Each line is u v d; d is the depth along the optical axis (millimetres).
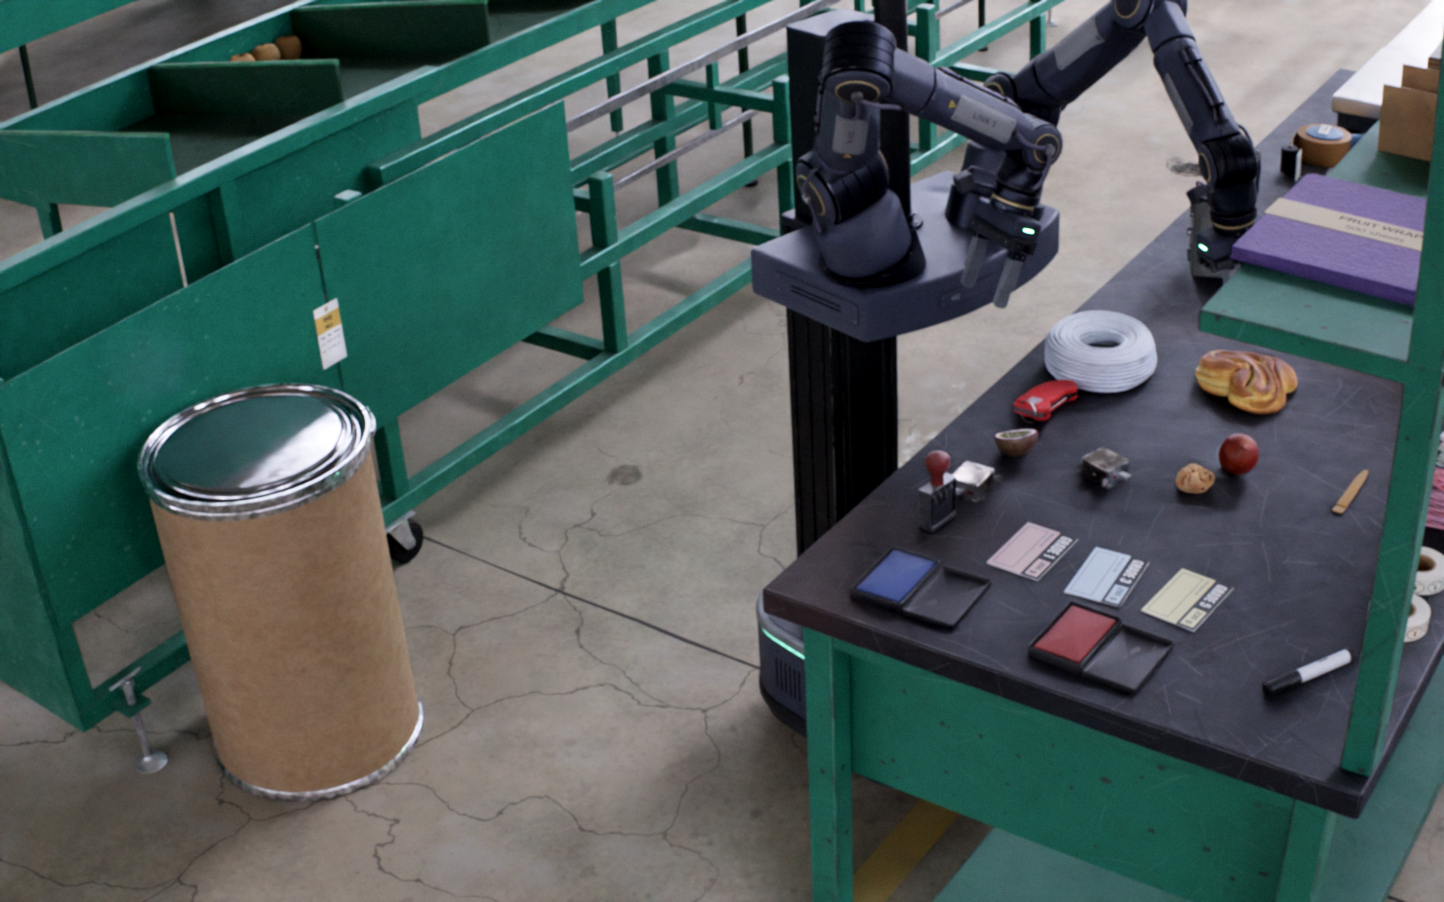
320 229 3401
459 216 3721
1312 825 1906
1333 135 3324
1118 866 2187
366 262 3529
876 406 3131
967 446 2506
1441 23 4385
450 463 3920
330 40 4750
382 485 3803
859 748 2382
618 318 4287
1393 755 2846
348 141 4041
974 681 2087
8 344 3401
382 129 4121
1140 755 2022
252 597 2986
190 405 3239
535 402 4138
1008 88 2774
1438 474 2264
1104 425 2531
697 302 4548
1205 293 2884
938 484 2297
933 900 2665
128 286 3621
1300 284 1754
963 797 2302
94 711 3223
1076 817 2194
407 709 3306
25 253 3353
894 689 2290
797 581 2246
